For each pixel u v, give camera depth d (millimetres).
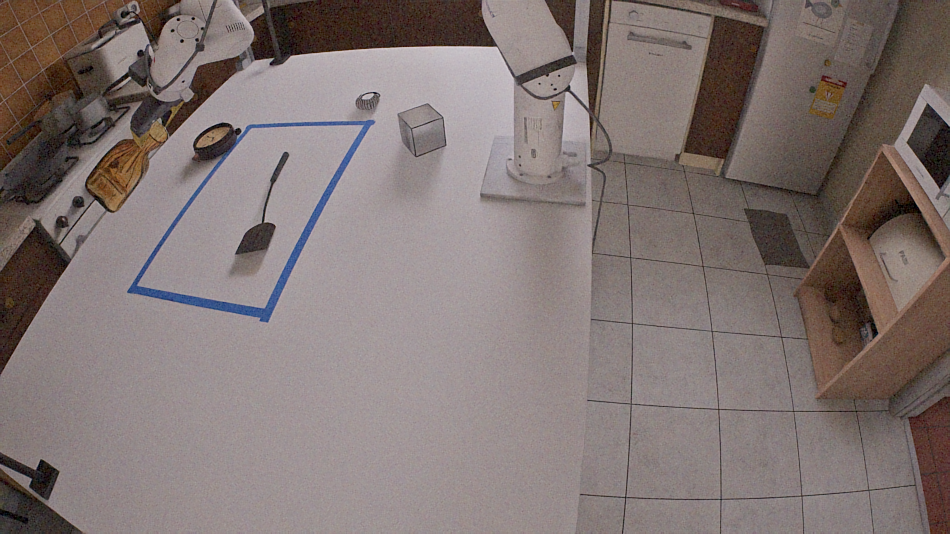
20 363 645
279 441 585
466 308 728
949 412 1200
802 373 1428
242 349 685
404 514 522
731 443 1297
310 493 537
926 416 1215
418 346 686
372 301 742
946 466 1065
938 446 1124
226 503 517
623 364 1522
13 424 552
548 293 741
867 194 1194
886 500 1052
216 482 536
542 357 667
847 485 1123
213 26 511
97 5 1280
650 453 1309
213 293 763
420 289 755
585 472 1288
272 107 1204
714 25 1563
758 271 1753
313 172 976
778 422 1320
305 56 1440
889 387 1228
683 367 1497
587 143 1002
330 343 692
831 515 1070
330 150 1027
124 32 1214
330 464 565
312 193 928
